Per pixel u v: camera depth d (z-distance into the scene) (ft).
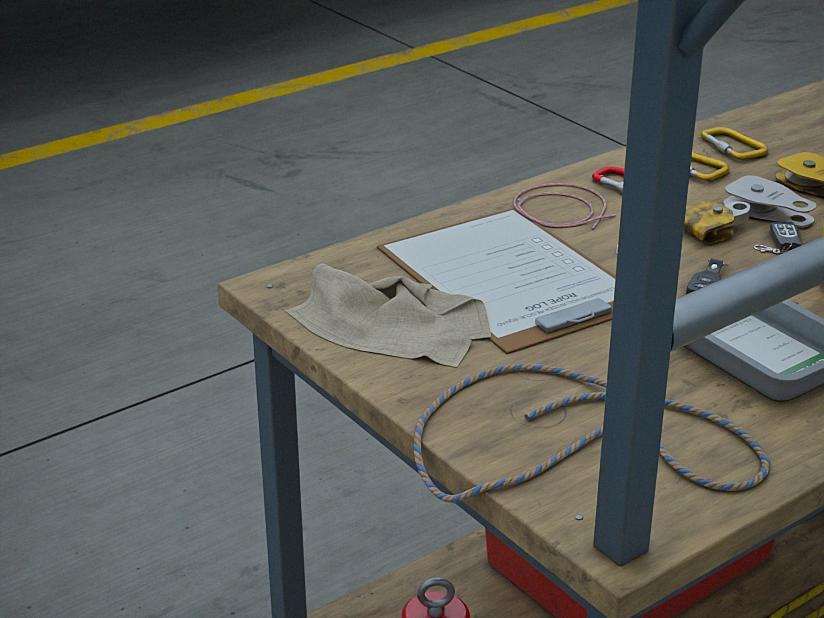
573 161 13.870
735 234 6.385
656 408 4.177
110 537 8.913
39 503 9.212
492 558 7.340
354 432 9.901
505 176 13.570
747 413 5.153
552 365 5.435
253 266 12.008
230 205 13.026
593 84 15.654
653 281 3.912
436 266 6.095
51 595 8.448
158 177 13.555
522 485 4.783
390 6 18.005
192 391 10.350
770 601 7.159
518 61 16.281
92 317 11.273
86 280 11.798
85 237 12.473
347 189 13.321
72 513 9.122
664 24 3.545
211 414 10.094
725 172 6.902
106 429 9.934
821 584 7.219
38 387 10.398
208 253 12.212
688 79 3.647
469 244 6.272
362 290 5.744
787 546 7.531
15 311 11.355
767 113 7.616
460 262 6.126
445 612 6.711
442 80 15.762
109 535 8.930
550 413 5.154
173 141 14.300
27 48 16.668
